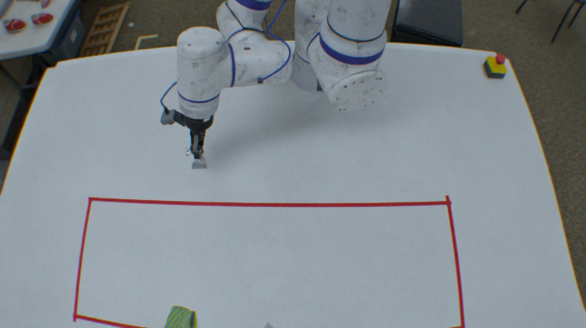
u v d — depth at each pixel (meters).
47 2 1.577
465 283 0.840
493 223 0.913
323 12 0.892
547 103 2.127
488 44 2.375
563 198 1.793
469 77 1.156
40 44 1.433
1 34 1.502
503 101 1.110
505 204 0.937
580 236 1.675
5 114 1.940
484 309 0.803
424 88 1.130
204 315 0.821
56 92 1.162
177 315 0.813
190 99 0.753
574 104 2.129
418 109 1.091
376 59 0.795
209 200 0.963
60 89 1.168
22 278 0.841
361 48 0.754
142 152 1.034
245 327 0.809
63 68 1.219
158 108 1.107
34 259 0.870
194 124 0.827
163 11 2.557
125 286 0.849
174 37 2.406
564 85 2.213
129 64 1.203
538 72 2.263
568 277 0.820
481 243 0.888
